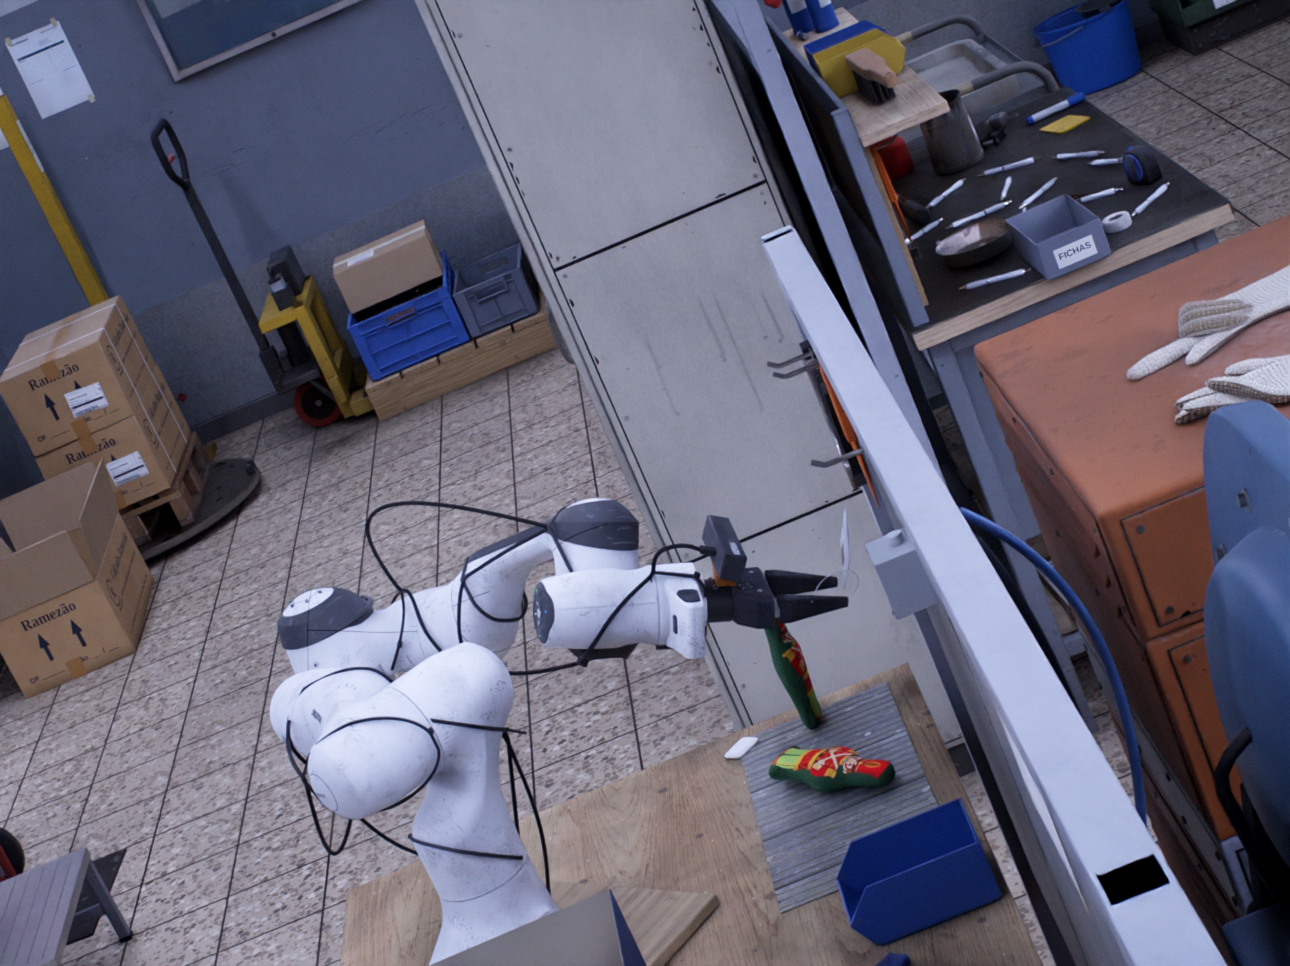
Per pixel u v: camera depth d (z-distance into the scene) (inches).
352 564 283.19
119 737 261.79
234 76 345.20
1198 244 167.52
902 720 117.63
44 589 281.72
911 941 99.73
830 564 174.21
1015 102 215.22
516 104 161.92
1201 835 102.27
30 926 200.77
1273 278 106.01
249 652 269.80
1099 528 93.19
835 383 93.42
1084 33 335.76
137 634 289.69
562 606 102.97
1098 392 103.42
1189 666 94.47
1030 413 104.36
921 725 116.39
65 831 243.32
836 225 163.31
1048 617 175.89
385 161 350.62
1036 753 61.49
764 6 347.08
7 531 305.61
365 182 351.41
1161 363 102.84
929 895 99.43
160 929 213.24
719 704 209.06
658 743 206.92
